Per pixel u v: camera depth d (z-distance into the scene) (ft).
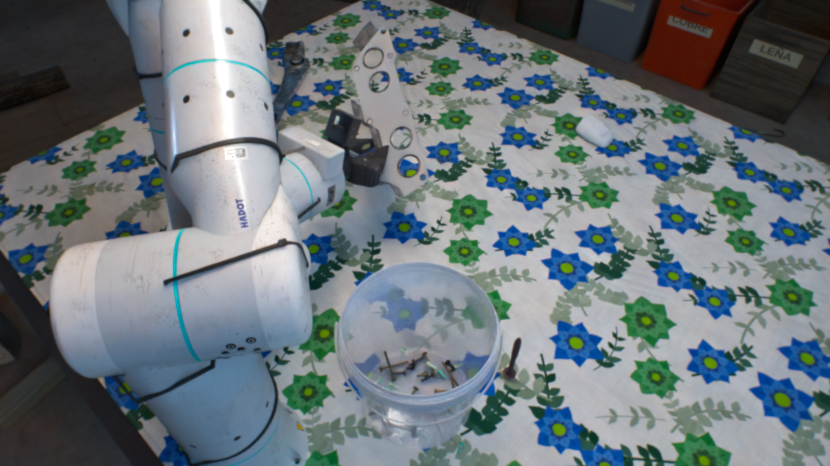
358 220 3.481
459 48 4.899
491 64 4.718
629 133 4.071
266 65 1.838
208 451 1.957
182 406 1.696
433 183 3.709
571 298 3.071
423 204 3.575
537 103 4.329
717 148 3.953
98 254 1.478
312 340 2.896
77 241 3.370
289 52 4.663
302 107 4.303
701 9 7.876
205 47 1.675
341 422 2.596
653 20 8.896
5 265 3.255
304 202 2.380
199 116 1.609
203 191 1.565
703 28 8.011
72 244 3.353
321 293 3.101
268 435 2.122
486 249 3.315
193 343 1.474
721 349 2.848
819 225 3.439
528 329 2.937
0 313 5.354
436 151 3.935
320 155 2.405
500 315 2.997
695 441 2.524
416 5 5.465
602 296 3.079
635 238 3.370
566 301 3.058
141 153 3.936
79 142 4.025
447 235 3.393
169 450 2.506
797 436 2.534
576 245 3.334
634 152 3.923
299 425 2.536
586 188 3.672
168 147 1.652
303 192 2.368
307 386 2.720
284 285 1.468
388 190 3.665
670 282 3.143
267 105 1.762
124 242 1.521
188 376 1.631
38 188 3.694
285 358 2.825
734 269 3.204
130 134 4.085
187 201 1.618
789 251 3.295
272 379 2.192
